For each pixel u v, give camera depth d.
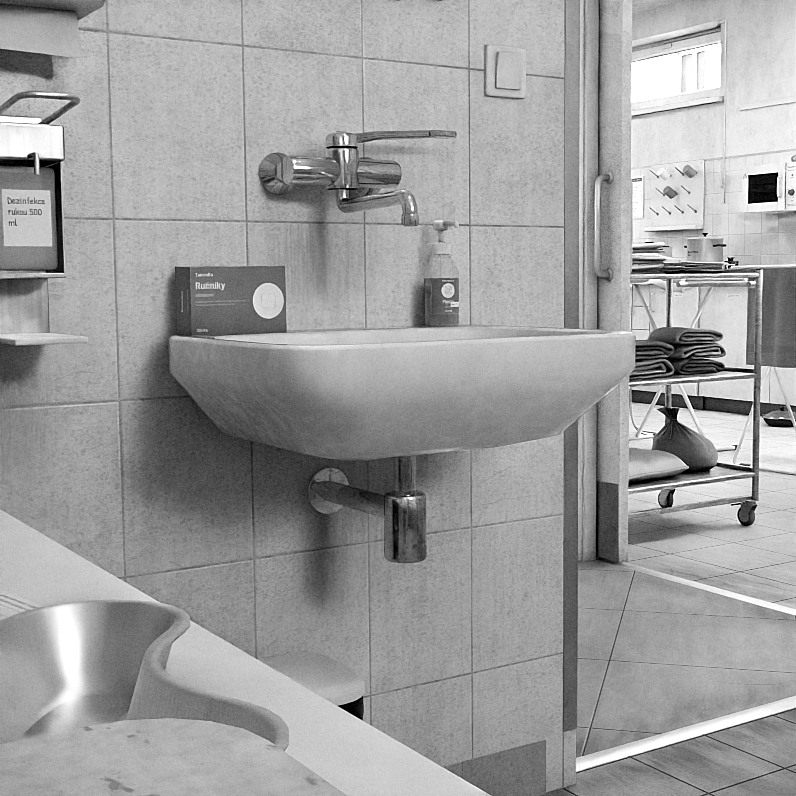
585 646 3.041
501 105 2.011
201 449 1.771
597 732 2.467
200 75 1.727
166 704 0.396
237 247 1.778
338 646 1.922
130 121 1.678
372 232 1.898
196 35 1.719
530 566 2.119
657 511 4.210
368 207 1.720
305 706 0.476
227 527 1.803
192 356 1.599
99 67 1.649
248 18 1.760
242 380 1.475
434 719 2.033
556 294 2.104
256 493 1.824
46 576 0.690
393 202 1.662
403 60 1.904
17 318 1.608
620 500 3.870
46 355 1.640
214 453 1.783
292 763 0.166
